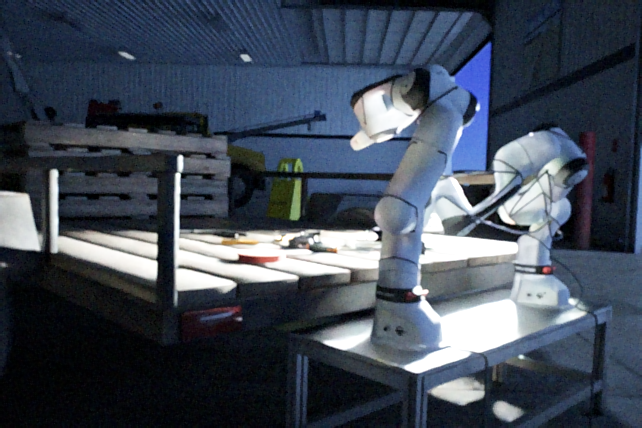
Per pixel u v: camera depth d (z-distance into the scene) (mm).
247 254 1801
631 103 7721
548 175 1839
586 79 9233
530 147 1708
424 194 1490
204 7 16809
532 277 2056
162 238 1280
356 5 16174
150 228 2806
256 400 2161
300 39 20346
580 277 5366
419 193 1482
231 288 1425
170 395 2181
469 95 1573
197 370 2473
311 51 22213
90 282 1593
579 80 9493
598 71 8738
